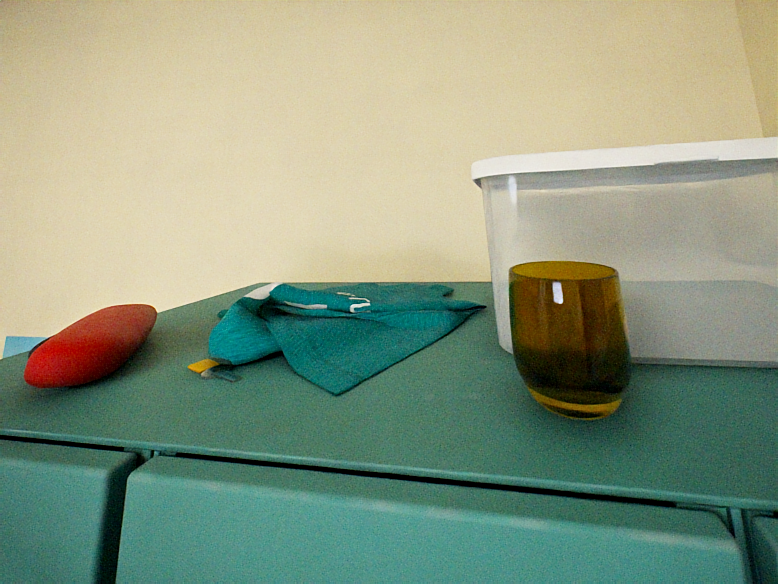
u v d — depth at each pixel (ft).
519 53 2.101
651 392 0.707
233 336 0.922
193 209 2.337
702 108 1.852
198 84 2.517
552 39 2.077
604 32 2.025
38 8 2.990
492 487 1.330
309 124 2.289
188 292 2.235
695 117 1.850
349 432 0.616
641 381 0.753
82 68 2.765
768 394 0.683
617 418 0.625
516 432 0.598
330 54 2.353
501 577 0.430
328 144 2.236
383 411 0.678
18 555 0.556
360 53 2.310
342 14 2.391
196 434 0.629
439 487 0.495
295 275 2.119
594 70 1.997
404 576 0.450
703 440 0.558
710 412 0.632
